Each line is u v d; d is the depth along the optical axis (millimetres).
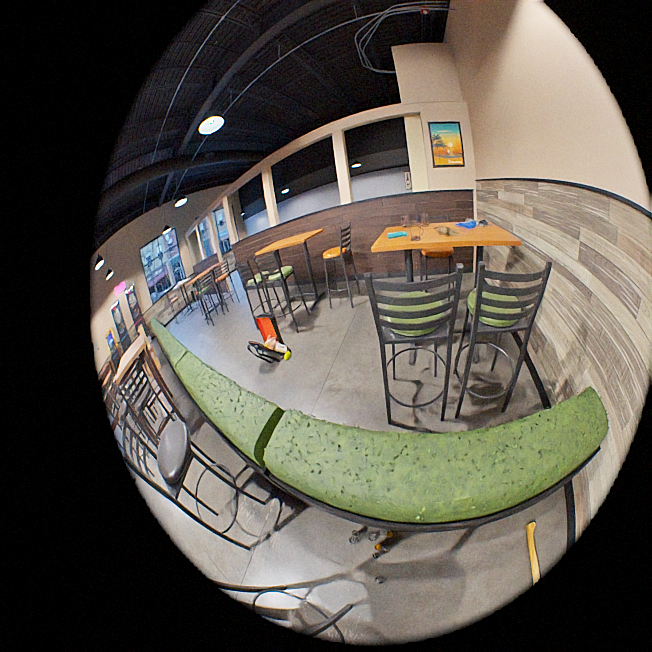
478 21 623
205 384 856
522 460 348
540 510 298
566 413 363
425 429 1172
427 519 361
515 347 1526
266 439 678
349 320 2602
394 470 495
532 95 607
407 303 806
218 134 3189
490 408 1131
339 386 1664
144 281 2630
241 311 3526
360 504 423
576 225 583
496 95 1146
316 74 2786
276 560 340
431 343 1936
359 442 612
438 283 751
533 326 1233
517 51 457
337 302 3114
